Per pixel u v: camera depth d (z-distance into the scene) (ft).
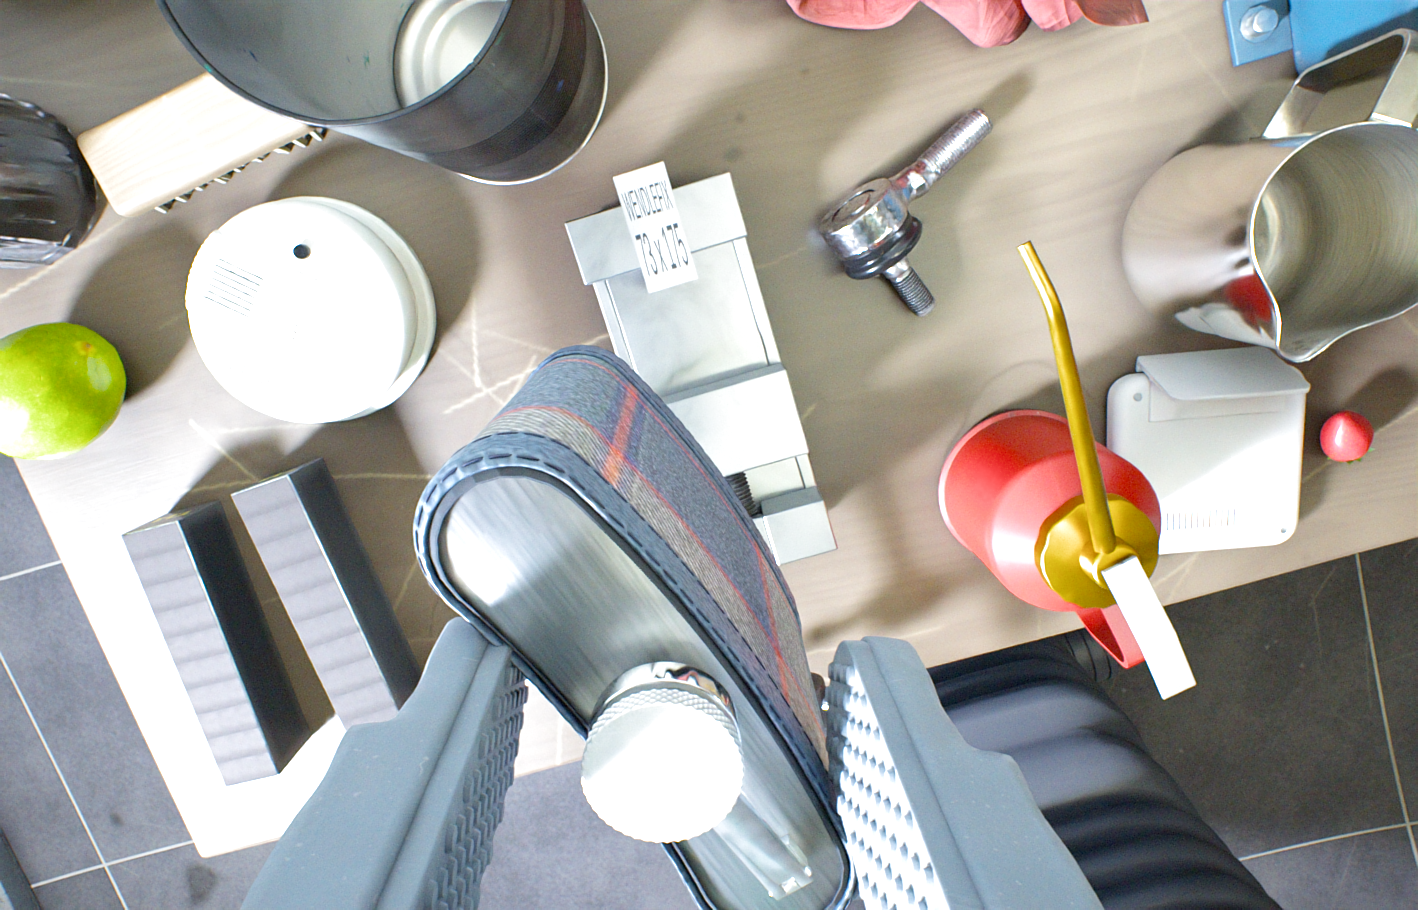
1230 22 1.382
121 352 1.522
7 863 4.854
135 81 1.433
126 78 1.432
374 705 1.505
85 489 1.572
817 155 1.443
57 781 4.811
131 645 1.632
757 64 1.416
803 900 0.472
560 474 0.408
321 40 1.152
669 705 0.383
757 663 0.462
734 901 0.472
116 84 1.434
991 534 1.316
